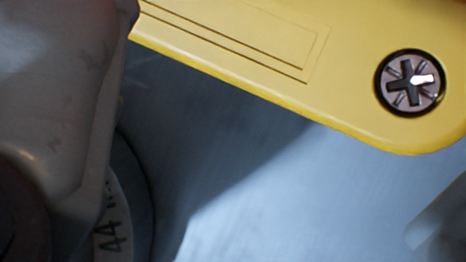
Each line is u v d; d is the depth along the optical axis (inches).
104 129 3.33
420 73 5.26
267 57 5.37
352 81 5.30
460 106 5.24
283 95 5.37
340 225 7.53
